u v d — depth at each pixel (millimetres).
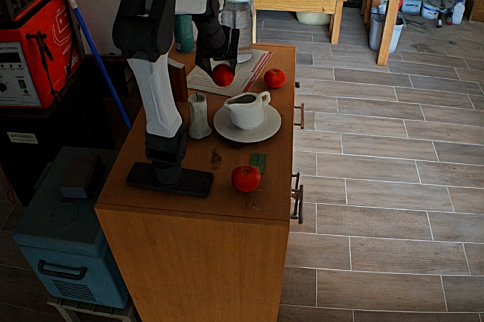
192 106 1013
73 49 1803
